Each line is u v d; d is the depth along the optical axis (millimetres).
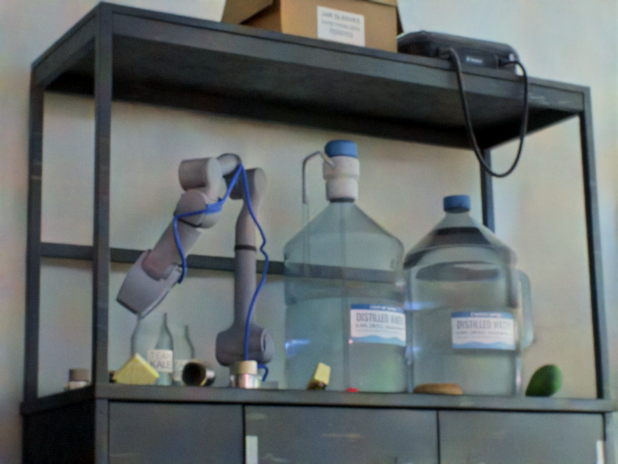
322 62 2812
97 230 2495
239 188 2926
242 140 3202
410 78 2916
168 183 3085
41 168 2871
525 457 2874
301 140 3283
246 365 2659
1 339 2827
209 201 2704
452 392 2895
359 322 2865
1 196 2886
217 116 3181
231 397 2548
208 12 3224
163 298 2754
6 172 2902
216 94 3108
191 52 2826
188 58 2863
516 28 3690
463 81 2986
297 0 2915
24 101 2953
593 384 3583
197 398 2514
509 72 3054
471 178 3515
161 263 2702
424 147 3460
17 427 2808
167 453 2480
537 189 3617
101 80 2556
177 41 2654
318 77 3003
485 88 3013
